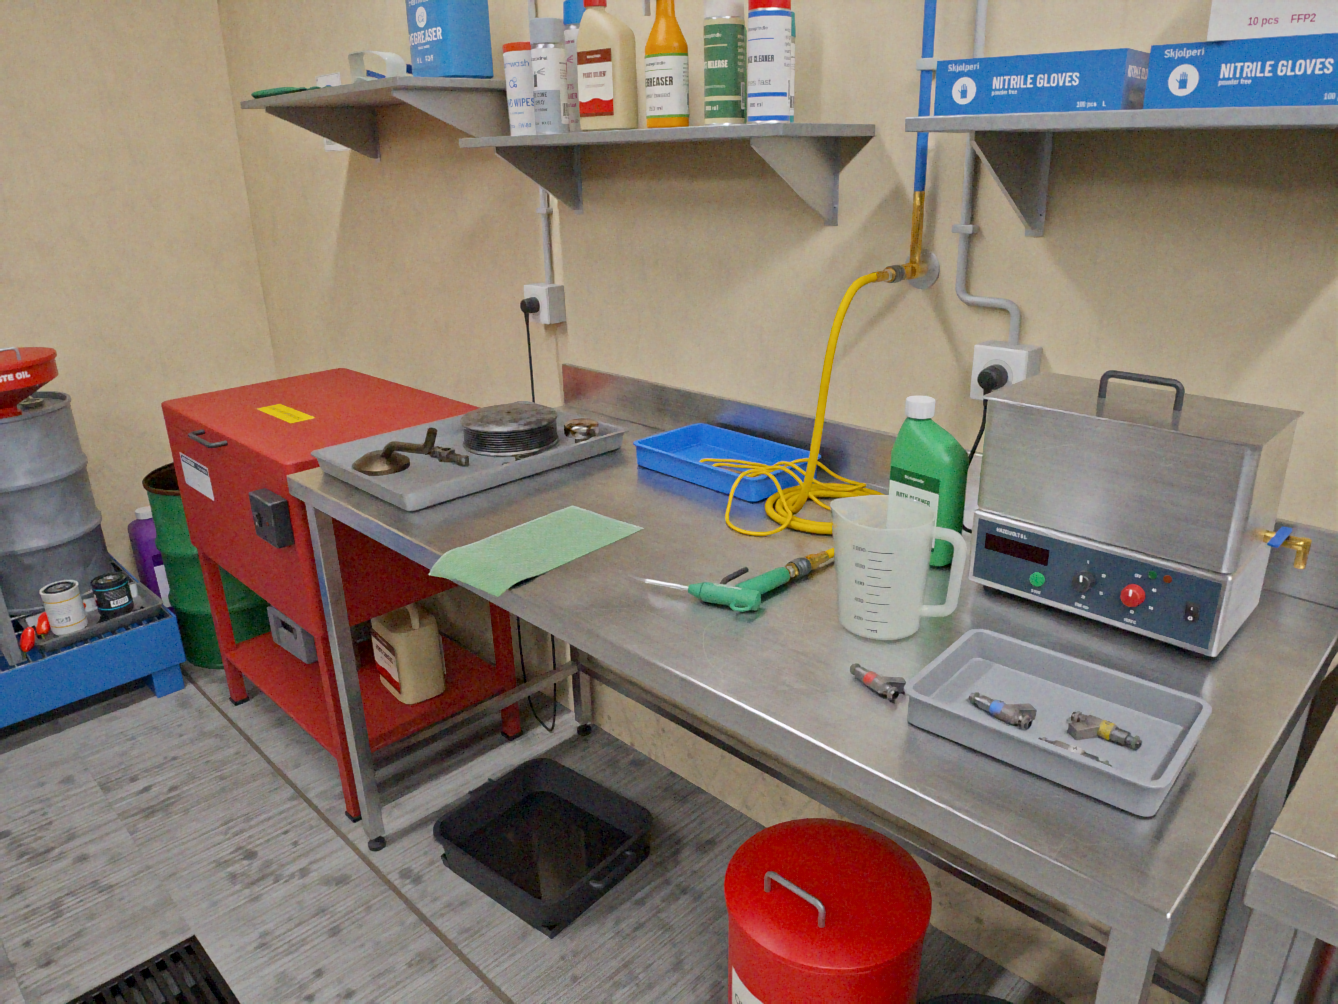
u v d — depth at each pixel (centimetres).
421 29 192.3
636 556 137.5
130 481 317.0
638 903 191.9
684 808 219.8
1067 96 107.5
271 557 204.1
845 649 110.7
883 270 139.5
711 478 162.8
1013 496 116.4
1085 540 111.3
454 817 204.2
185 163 305.2
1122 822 80.9
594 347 210.1
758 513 152.7
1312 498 116.7
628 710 239.6
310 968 177.0
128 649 258.3
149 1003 169.3
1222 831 79.5
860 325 158.5
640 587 127.7
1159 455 102.3
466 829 207.2
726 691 102.6
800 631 115.1
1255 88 93.0
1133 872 75.2
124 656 257.9
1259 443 95.4
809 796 191.9
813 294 163.7
